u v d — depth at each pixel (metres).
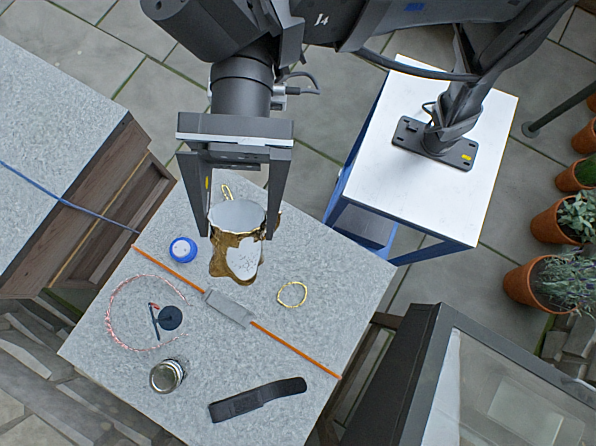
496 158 0.741
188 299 0.667
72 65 1.752
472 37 0.385
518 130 1.702
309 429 0.620
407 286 1.531
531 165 1.664
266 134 0.280
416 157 0.739
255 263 0.358
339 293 0.673
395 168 0.733
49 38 1.786
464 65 0.416
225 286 0.673
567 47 1.816
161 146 1.661
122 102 1.710
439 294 1.525
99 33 1.795
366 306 0.668
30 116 0.747
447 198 0.720
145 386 0.632
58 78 0.768
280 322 0.660
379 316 1.230
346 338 0.655
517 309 1.514
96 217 0.892
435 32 1.821
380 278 0.680
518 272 1.430
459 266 1.553
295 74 0.330
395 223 1.367
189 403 0.627
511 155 1.673
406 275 1.545
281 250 0.690
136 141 0.841
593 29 1.840
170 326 0.652
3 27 1.798
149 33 1.799
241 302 0.667
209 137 0.278
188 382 0.635
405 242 1.574
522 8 0.317
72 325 1.379
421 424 0.608
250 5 0.262
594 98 1.688
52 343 1.153
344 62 1.774
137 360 0.642
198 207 0.313
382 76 1.759
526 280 1.338
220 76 0.287
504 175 1.651
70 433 0.812
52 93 0.760
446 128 0.574
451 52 1.795
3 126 0.741
